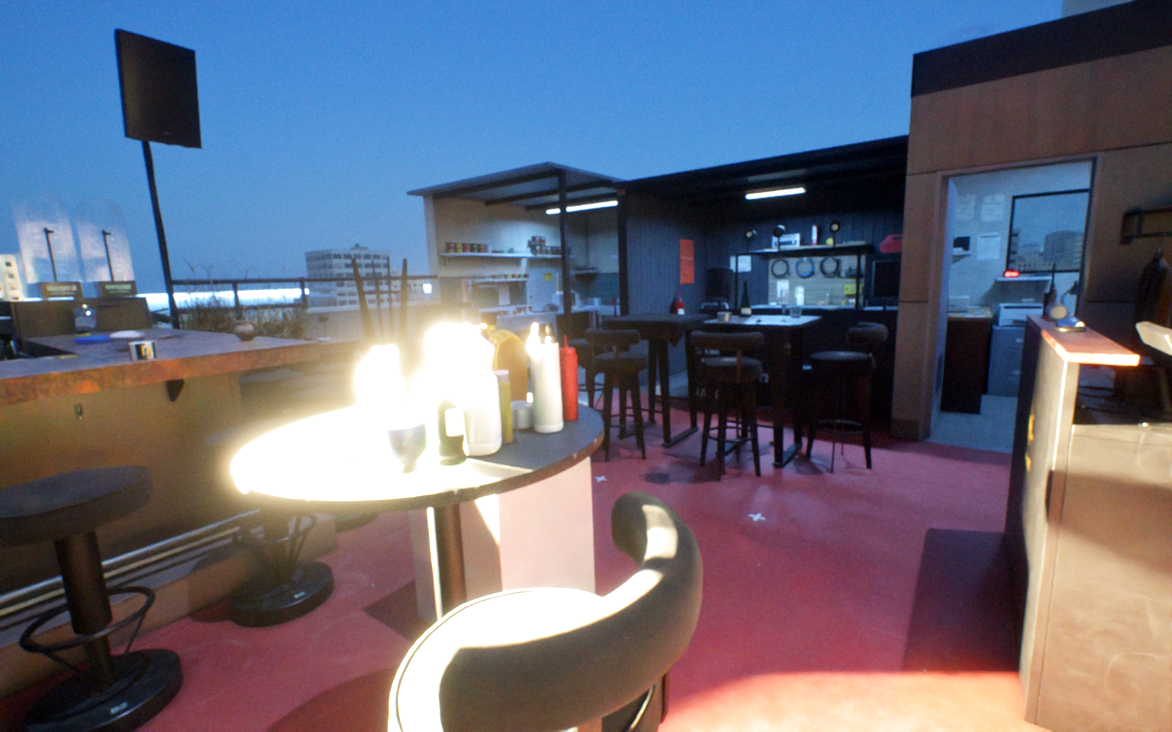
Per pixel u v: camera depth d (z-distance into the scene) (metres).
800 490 3.291
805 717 1.616
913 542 2.622
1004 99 3.539
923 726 1.570
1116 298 3.366
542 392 1.164
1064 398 1.406
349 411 1.455
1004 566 2.387
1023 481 2.065
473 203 6.994
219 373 2.247
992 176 5.728
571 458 1.029
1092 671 1.460
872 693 1.698
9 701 1.789
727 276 5.524
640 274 6.371
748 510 3.038
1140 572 1.369
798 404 4.064
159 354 2.274
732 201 6.938
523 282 7.871
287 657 1.957
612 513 0.897
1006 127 3.555
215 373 2.235
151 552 2.190
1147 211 3.056
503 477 0.926
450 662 0.530
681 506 3.121
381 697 1.751
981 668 1.788
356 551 2.722
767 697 1.697
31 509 1.461
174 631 2.129
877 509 2.995
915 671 1.785
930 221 3.888
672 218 6.937
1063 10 4.332
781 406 3.642
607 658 0.548
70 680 1.777
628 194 5.989
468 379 1.011
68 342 3.021
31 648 1.540
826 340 4.956
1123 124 3.230
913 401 4.134
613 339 3.671
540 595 0.968
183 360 2.139
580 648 0.544
